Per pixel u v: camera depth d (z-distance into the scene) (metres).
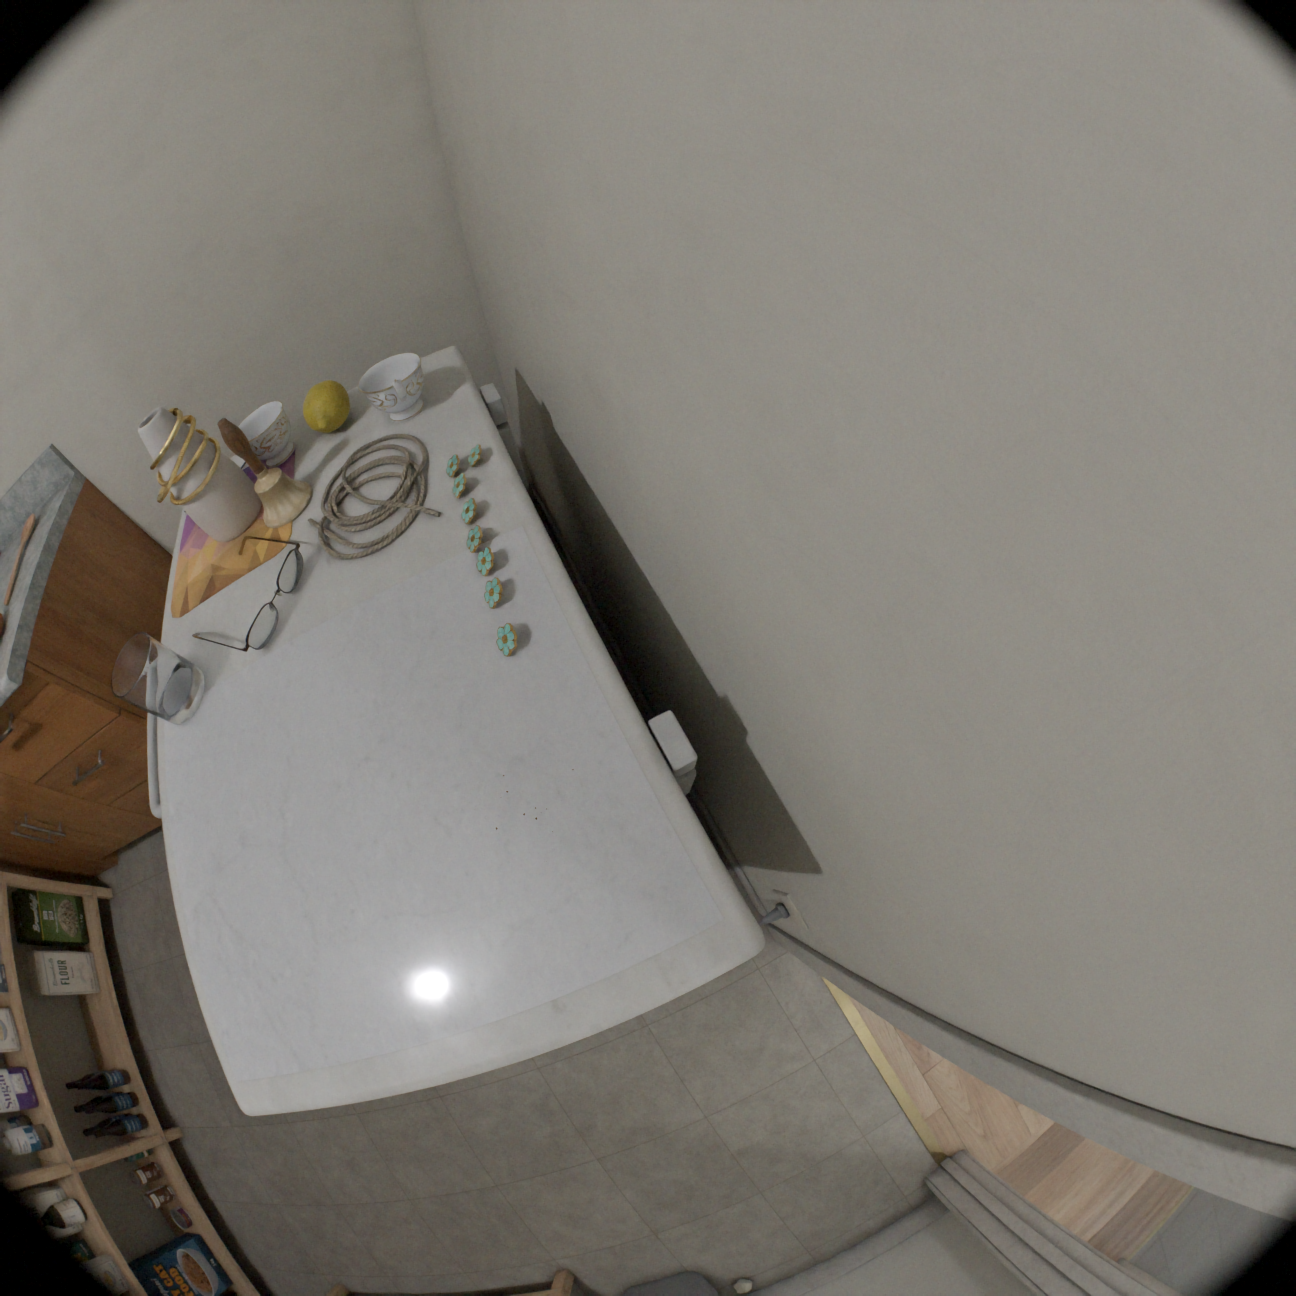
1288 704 0.052
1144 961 0.103
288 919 0.297
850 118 0.085
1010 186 0.065
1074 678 0.120
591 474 0.644
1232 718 0.068
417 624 0.427
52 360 0.362
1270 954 0.050
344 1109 0.724
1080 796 0.128
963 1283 0.286
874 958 0.412
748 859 0.871
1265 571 0.053
